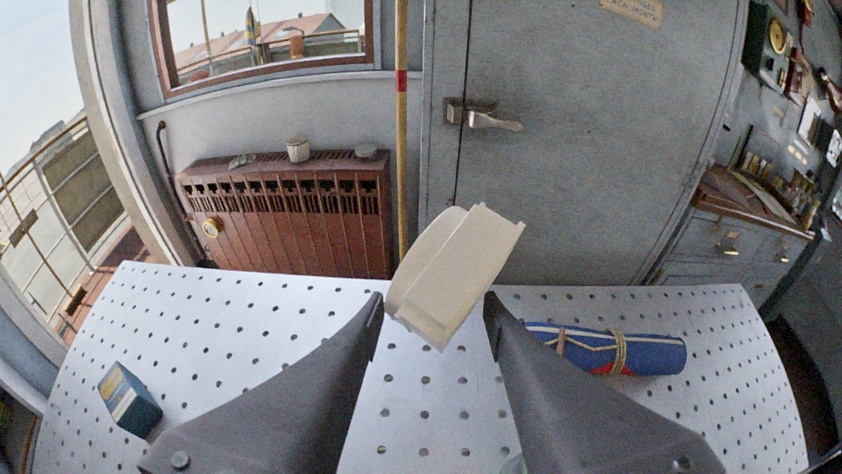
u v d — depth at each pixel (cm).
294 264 120.0
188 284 48.3
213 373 36.0
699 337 40.0
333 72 80.7
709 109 33.3
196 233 130.9
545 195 51.4
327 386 6.6
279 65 77.7
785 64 32.8
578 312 46.1
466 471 29.0
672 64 30.4
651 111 37.1
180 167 103.5
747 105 60.8
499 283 68.4
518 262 63.4
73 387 26.2
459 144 48.2
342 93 85.0
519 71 37.1
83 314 115.4
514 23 32.2
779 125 58.1
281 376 6.8
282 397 6.0
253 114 89.2
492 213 12.3
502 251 11.1
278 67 78.1
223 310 44.6
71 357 30.4
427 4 31.5
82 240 133.8
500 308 10.8
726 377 32.6
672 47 28.4
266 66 77.6
